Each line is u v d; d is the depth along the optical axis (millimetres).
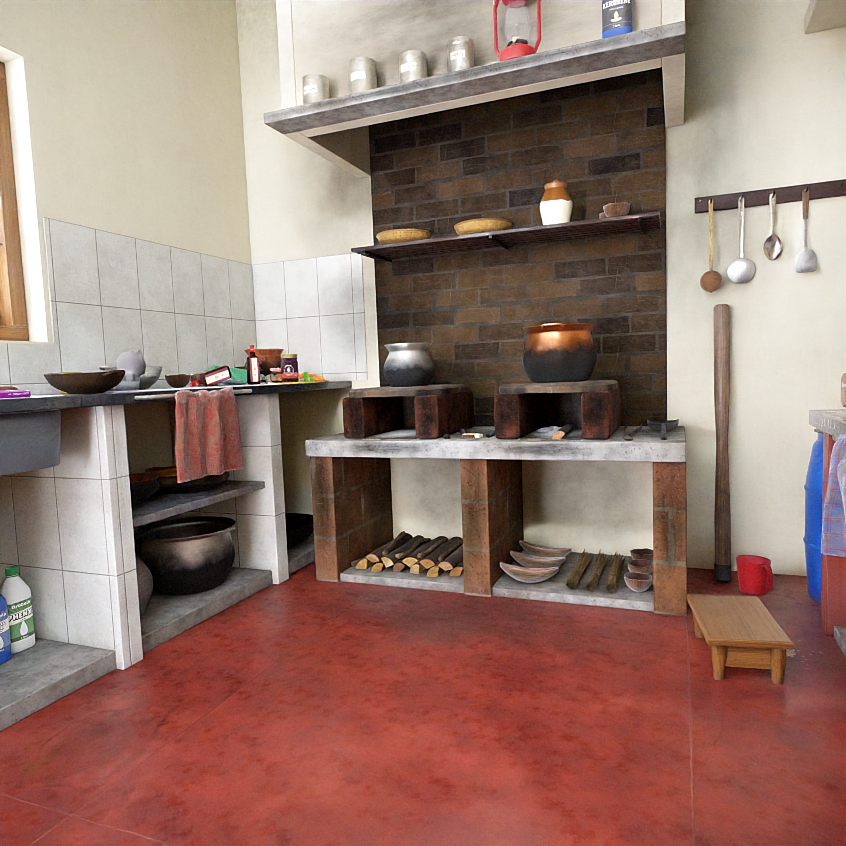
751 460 2648
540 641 2082
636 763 1427
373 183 3143
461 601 2469
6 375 2184
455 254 3023
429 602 2471
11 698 1709
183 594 2472
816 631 2080
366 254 2993
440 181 3018
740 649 1768
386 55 2379
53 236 2350
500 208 2925
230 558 2573
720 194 2601
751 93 2529
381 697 1759
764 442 2625
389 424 2900
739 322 2618
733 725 1561
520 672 1875
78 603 2031
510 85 2198
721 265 2624
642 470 2811
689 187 2641
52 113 2359
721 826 1224
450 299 3052
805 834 1195
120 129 2647
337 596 2577
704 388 2689
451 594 2552
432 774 1414
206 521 2752
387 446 2566
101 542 1970
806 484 2343
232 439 2308
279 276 3388
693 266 2662
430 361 2773
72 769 1482
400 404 3015
